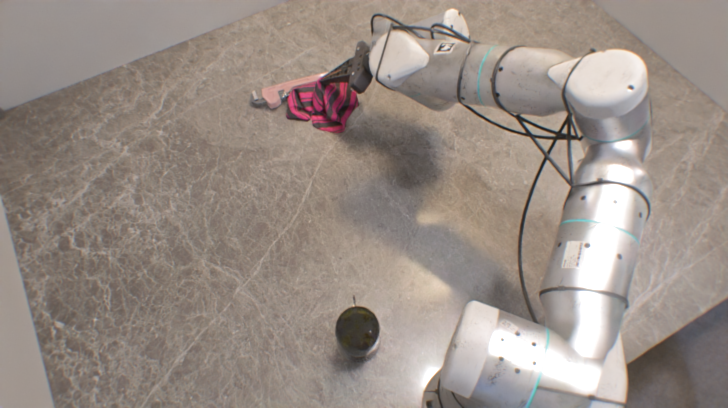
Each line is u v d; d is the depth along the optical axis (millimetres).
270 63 1429
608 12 1488
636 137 739
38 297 1109
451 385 635
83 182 1251
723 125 1286
